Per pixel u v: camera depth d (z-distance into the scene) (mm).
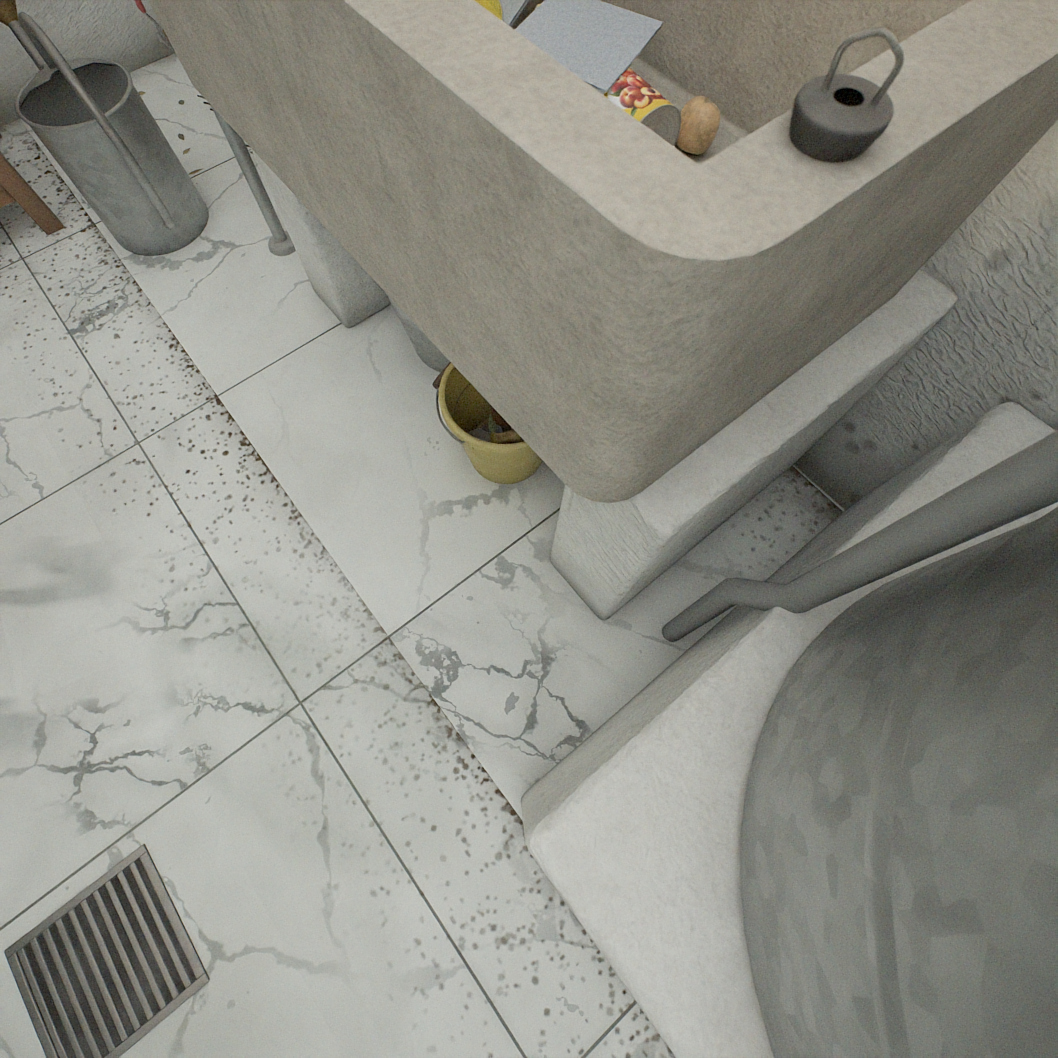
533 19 577
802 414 561
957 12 306
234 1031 711
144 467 1013
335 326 1131
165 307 1152
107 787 817
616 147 267
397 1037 708
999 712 255
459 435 822
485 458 880
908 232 400
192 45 630
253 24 446
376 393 1070
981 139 331
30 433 1042
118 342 1119
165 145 1100
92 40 1357
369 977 731
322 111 441
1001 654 274
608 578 730
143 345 1116
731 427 556
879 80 285
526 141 269
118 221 1129
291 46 412
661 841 474
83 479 1005
